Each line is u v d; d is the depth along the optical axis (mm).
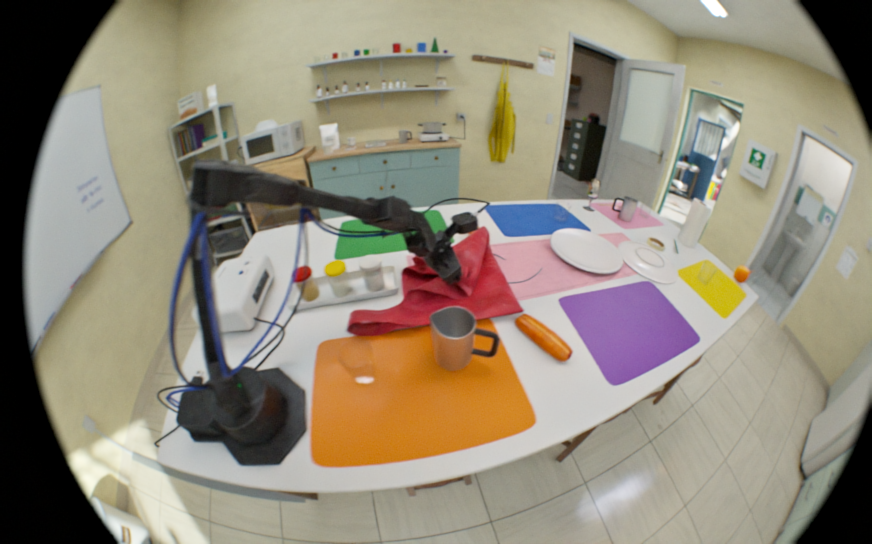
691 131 3859
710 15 826
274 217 2146
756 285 1914
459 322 486
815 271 840
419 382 447
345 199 329
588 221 1024
